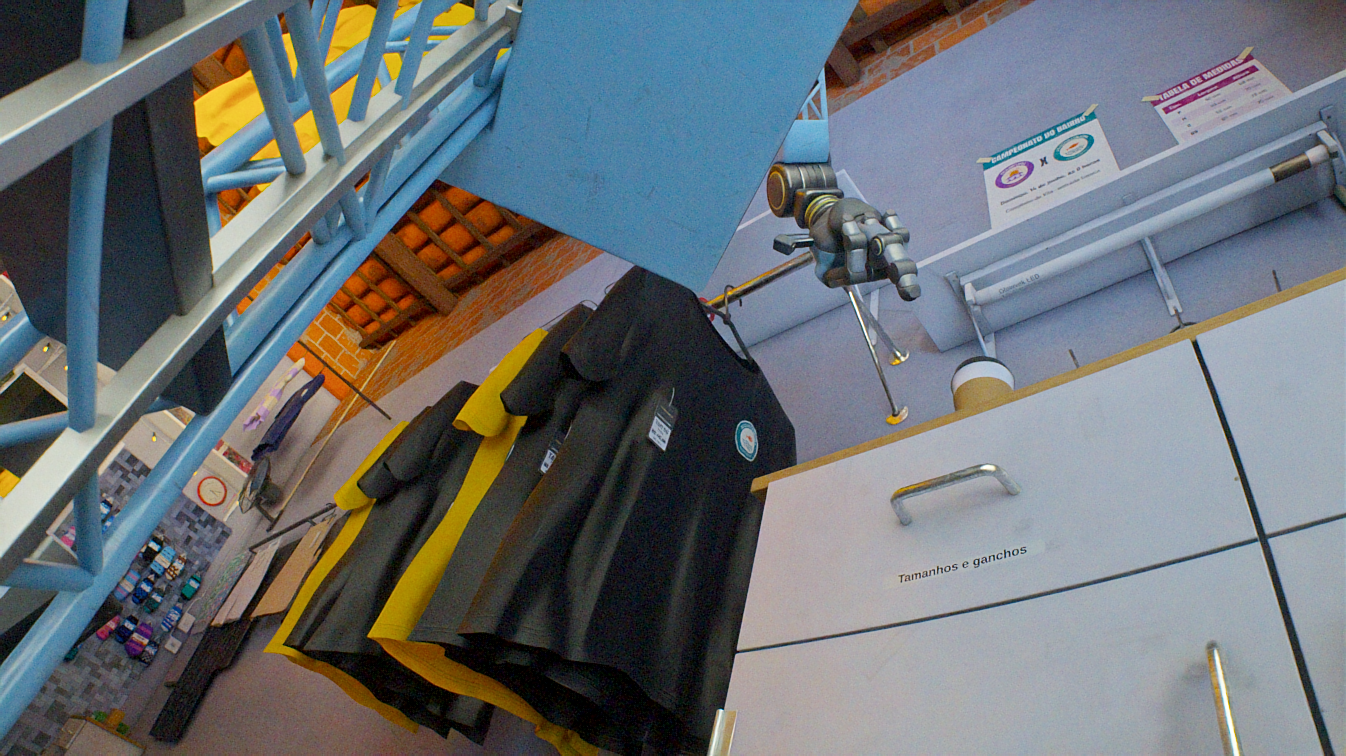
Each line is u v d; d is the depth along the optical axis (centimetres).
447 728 141.8
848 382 154.0
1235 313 50.9
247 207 29.3
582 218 58.8
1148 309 112.2
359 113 35.0
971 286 125.0
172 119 20.3
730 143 51.5
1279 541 38.3
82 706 349.1
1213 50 143.0
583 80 50.3
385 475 151.9
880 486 65.3
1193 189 103.2
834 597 60.0
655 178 54.8
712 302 148.5
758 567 68.4
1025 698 43.3
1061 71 181.2
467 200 431.7
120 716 317.8
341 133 34.3
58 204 22.8
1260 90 124.7
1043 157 160.6
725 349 130.4
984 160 176.8
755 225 165.4
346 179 34.0
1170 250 113.7
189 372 28.4
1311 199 100.5
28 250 25.3
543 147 54.8
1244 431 44.5
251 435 494.6
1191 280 109.5
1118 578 45.0
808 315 180.0
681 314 127.4
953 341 138.1
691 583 103.2
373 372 536.6
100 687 360.0
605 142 53.5
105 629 368.9
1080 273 121.3
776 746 53.2
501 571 83.4
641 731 96.1
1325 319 44.9
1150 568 43.7
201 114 211.9
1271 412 43.9
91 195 18.0
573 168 55.6
